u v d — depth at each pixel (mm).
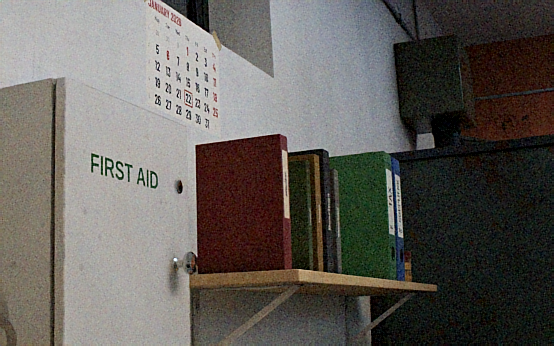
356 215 1877
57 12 1244
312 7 2344
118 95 1369
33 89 1035
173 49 1554
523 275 2304
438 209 2486
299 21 2223
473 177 2440
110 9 1377
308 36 2275
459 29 4436
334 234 1616
